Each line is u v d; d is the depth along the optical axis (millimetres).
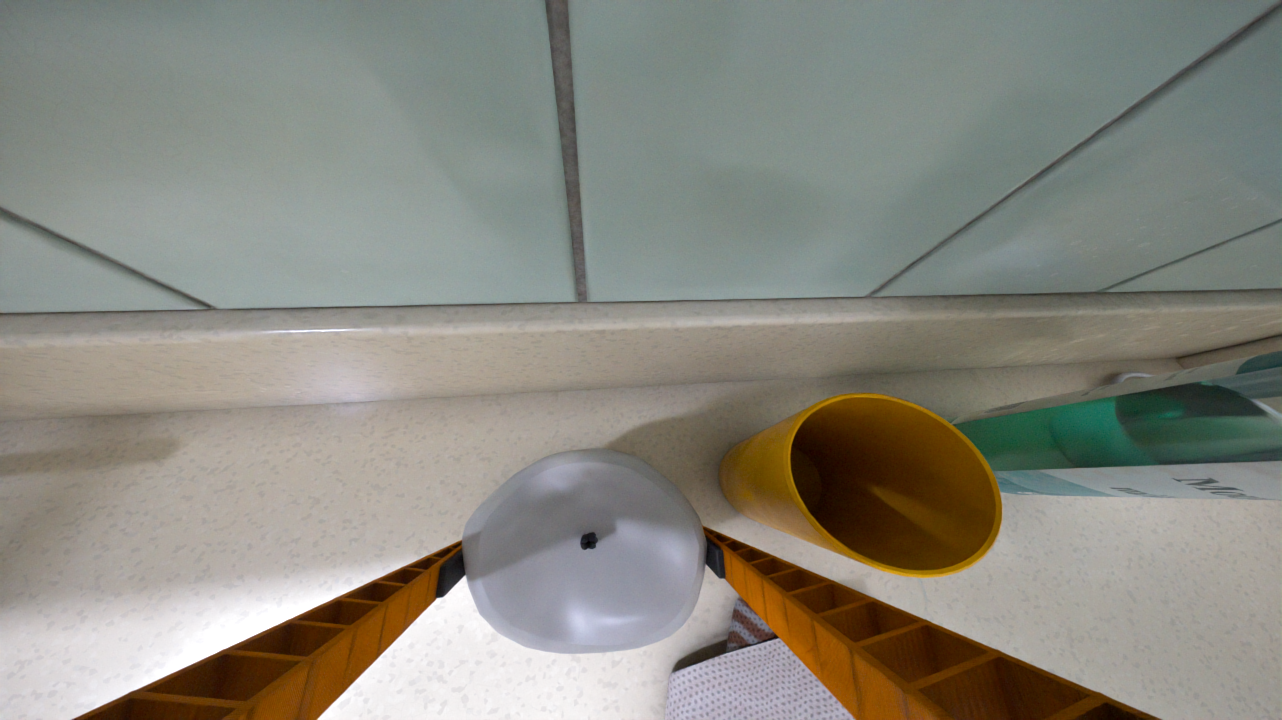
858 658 52
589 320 126
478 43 52
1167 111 73
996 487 112
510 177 74
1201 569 191
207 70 52
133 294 100
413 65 54
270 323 113
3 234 77
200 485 163
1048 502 201
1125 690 161
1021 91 66
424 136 64
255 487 165
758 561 93
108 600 140
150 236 80
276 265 94
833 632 58
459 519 167
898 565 102
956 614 169
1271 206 108
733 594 163
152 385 141
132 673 131
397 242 89
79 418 171
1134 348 227
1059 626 171
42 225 75
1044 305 155
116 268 90
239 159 65
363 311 118
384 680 137
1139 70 64
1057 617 173
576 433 193
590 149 70
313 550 155
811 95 63
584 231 92
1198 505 210
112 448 166
